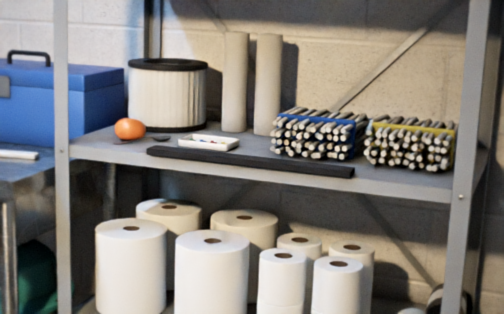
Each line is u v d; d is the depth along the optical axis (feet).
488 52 6.458
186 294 6.263
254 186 7.404
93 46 7.673
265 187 7.370
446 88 6.665
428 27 6.584
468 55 5.063
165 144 6.291
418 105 6.769
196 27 7.290
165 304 6.736
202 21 7.260
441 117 6.725
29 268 6.884
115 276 6.428
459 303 5.391
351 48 6.862
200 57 7.333
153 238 6.429
